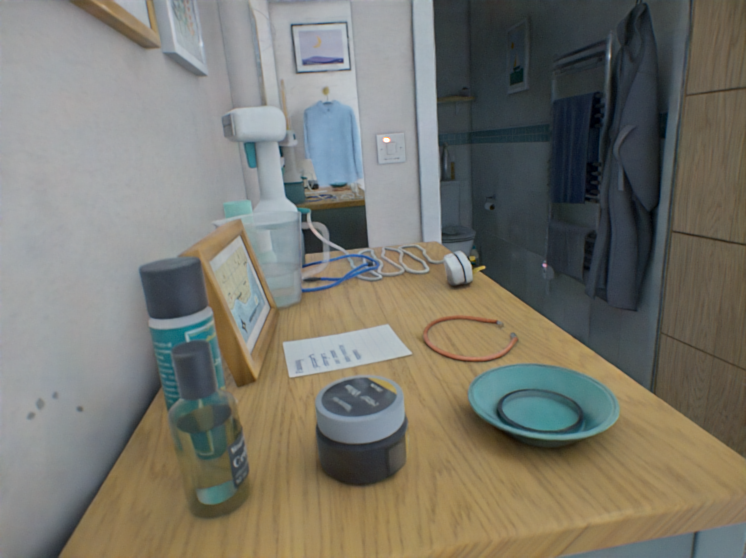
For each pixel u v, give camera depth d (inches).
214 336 14.05
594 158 87.18
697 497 11.13
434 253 36.73
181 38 29.45
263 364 19.87
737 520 11.31
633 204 78.37
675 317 65.19
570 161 91.52
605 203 78.68
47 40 14.55
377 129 55.91
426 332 21.38
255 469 13.33
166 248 23.82
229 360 17.74
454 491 11.92
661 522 10.99
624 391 15.77
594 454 12.86
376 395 12.92
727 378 58.80
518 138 122.19
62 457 12.91
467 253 143.42
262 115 31.58
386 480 12.49
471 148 157.67
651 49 68.15
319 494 12.18
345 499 11.94
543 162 110.63
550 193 102.41
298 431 14.97
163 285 12.77
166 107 26.59
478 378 15.56
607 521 10.77
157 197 23.31
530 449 13.26
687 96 58.95
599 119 84.63
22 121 12.78
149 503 12.33
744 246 54.41
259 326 21.44
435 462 13.04
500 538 10.50
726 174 55.32
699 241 59.97
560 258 99.85
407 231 59.75
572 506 11.15
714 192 57.08
